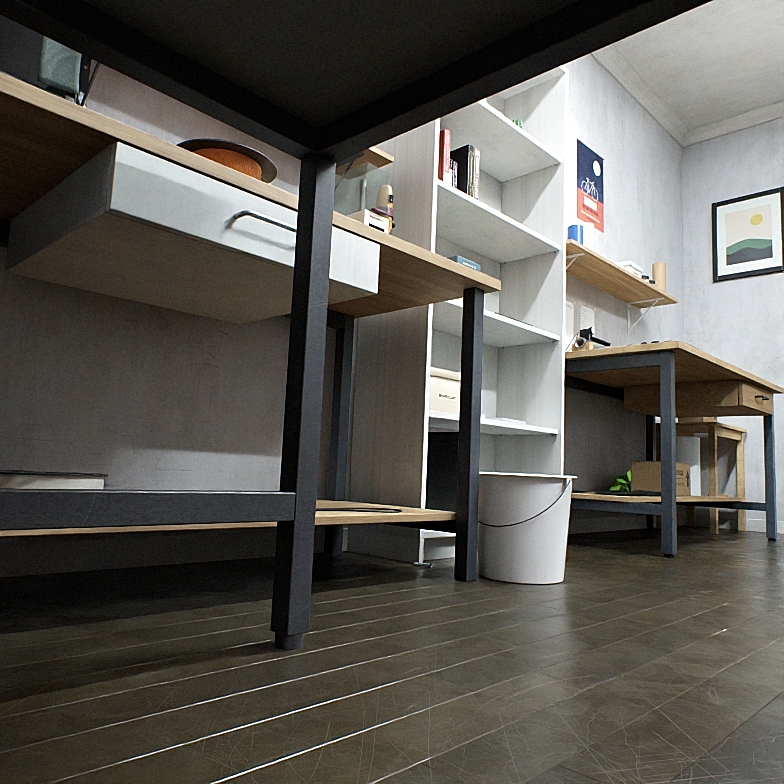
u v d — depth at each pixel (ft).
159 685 2.445
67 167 3.523
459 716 2.272
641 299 11.653
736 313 13.219
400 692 2.490
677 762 1.979
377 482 6.483
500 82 2.610
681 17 10.738
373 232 4.427
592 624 3.809
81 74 4.988
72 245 3.708
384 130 3.020
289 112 3.149
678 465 10.079
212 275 4.177
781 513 12.238
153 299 4.875
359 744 2.004
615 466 11.230
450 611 3.988
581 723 2.259
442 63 2.717
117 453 5.058
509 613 4.008
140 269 4.117
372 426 6.630
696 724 2.299
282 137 3.128
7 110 2.964
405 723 2.187
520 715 2.308
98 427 4.965
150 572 4.876
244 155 3.923
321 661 2.841
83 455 4.874
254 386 6.001
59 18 2.370
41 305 4.720
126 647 2.920
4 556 4.442
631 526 11.503
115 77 5.210
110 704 2.235
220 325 5.778
